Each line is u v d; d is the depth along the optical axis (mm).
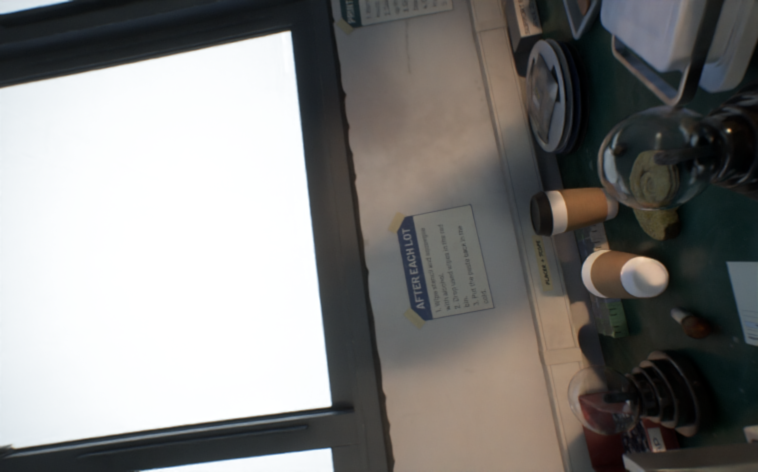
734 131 273
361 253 780
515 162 746
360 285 772
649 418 466
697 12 279
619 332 585
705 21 282
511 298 735
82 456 767
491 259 751
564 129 630
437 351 733
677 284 450
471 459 695
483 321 733
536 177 737
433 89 824
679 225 428
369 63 851
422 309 747
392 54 849
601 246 601
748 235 344
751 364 365
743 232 349
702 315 418
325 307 821
